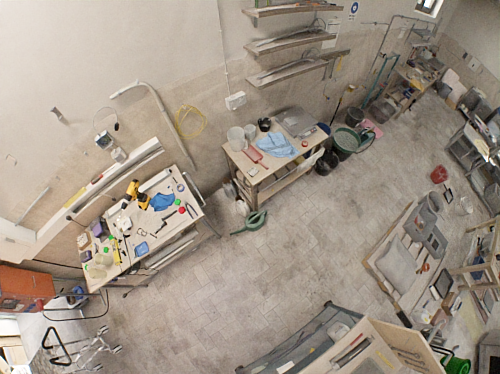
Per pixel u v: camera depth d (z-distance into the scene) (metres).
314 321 1.592
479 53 2.012
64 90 0.531
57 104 0.545
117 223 1.244
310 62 1.350
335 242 2.044
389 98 3.080
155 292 1.798
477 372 0.963
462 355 1.212
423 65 2.618
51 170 0.723
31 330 1.258
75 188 0.937
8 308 0.571
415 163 2.510
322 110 2.350
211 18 0.744
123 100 0.810
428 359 0.519
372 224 2.121
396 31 1.682
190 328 1.659
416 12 1.476
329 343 1.017
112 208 1.262
